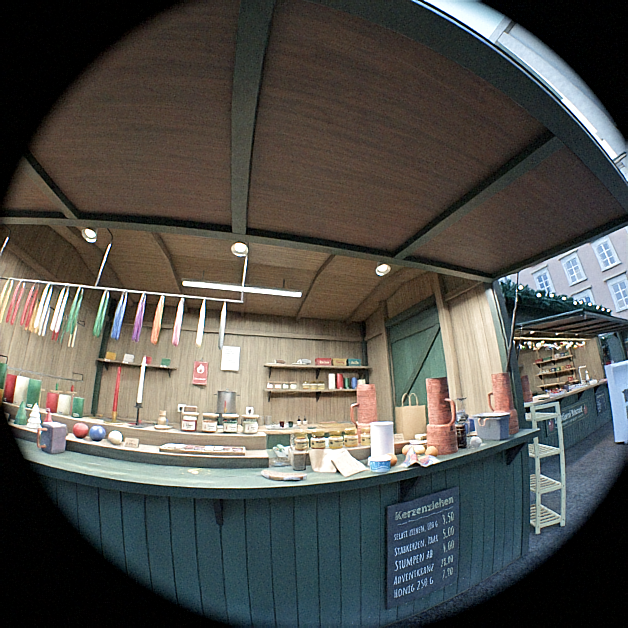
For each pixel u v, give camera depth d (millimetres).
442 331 2144
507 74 376
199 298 1220
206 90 482
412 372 2557
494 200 861
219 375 2971
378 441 1036
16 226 1123
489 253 1296
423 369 2427
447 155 682
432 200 904
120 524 620
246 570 697
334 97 525
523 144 585
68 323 934
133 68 383
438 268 1447
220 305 3136
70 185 710
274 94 514
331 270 2582
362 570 806
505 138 580
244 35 344
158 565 603
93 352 2377
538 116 454
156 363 2769
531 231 1035
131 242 1912
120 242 1897
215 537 719
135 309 2890
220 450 948
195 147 657
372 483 827
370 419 1377
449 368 2006
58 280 1674
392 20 316
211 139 635
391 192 877
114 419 964
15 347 1204
